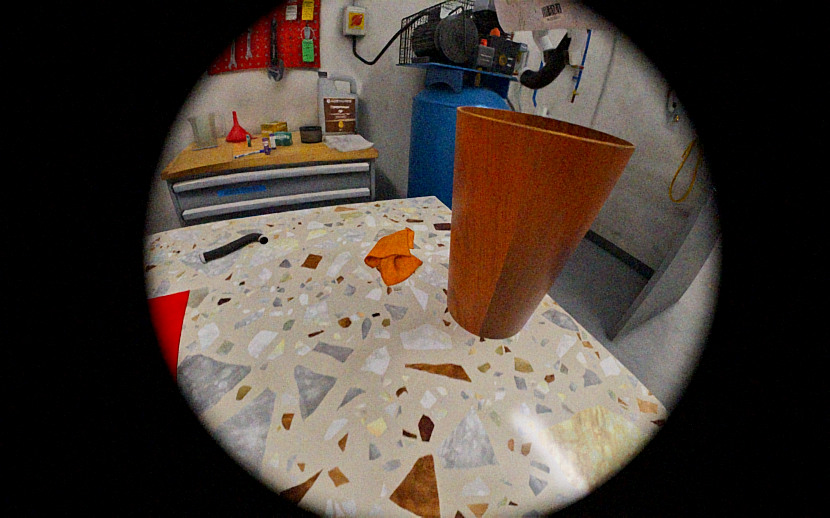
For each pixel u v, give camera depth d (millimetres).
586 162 256
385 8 1093
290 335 443
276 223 748
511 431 349
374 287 570
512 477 297
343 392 373
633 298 1795
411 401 375
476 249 375
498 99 1096
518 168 278
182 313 433
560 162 258
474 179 325
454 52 906
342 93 1121
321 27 1028
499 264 366
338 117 1170
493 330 465
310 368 397
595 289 1843
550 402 389
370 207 898
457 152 351
